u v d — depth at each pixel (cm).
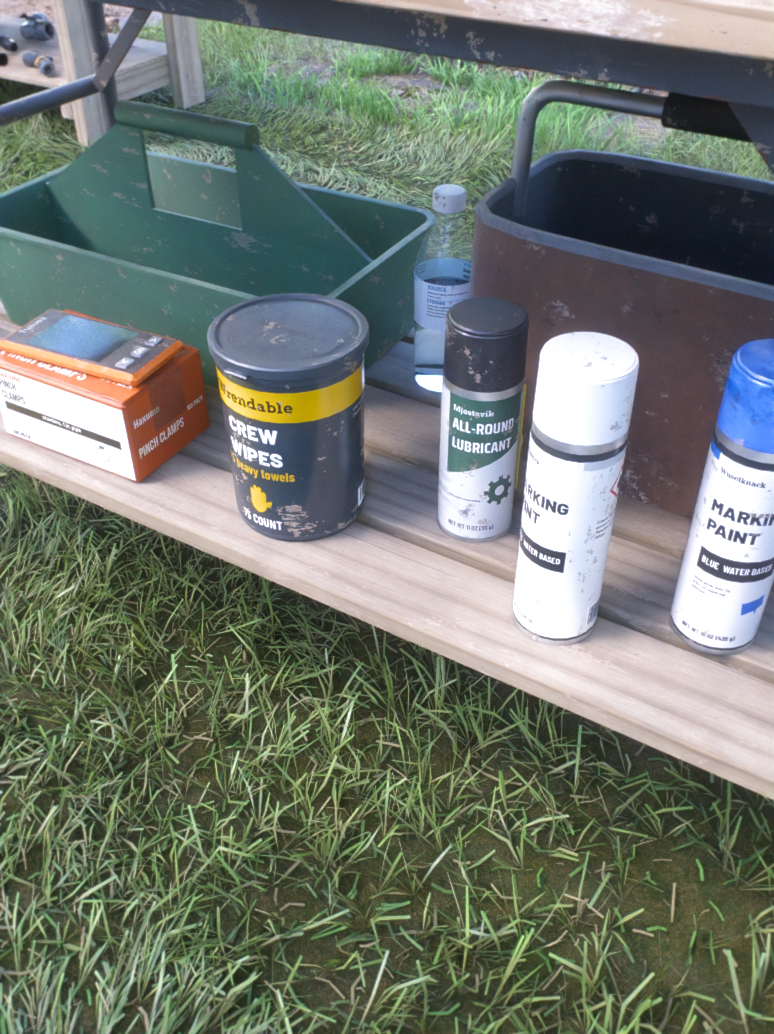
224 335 79.0
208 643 113.6
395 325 110.2
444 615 79.0
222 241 109.1
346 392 78.8
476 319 75.3
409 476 93.4
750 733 69.8
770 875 88.2
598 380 62.1
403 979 83.4
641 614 79.0
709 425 82.0
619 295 80.5
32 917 86.2
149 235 114.1
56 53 261.5
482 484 82.0
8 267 110.1
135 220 113.9
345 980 83.3
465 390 77.1
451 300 98.0
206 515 88.9
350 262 102.1
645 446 86.9
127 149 108.5
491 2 42.4
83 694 104.7
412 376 107.6
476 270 87.8
